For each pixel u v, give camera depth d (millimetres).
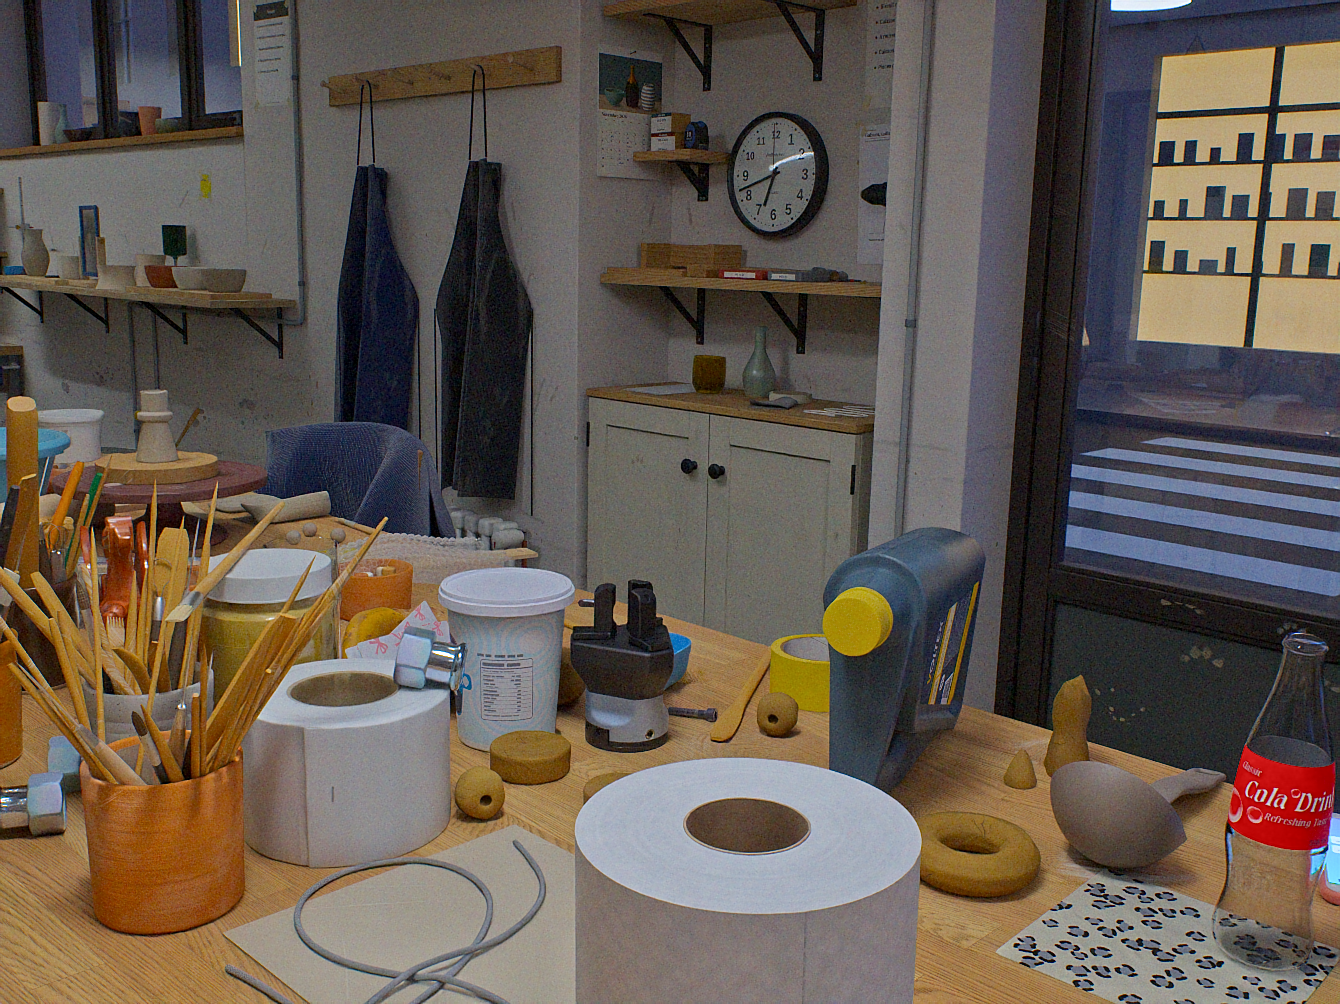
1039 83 2405
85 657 962
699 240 3240
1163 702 2411
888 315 2500
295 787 914
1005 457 2522
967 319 2380
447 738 981
